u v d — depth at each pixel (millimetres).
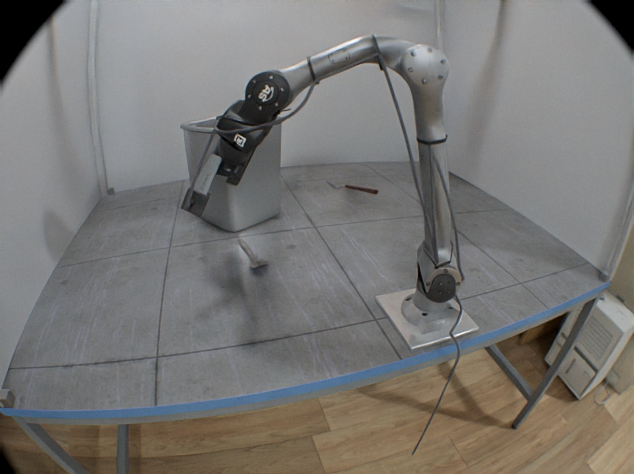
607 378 1341
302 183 1296
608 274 755
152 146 1239
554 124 889
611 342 1069
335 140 1490
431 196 477
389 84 416
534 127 984
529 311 666
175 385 491
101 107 1057
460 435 1225
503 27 932
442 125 451
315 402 1395
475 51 1138
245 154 549
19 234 561
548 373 1029
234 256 831
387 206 1124
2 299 461
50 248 738
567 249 930
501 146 1179
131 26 912
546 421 1217
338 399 1412
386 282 754
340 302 691
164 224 986
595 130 728
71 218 905
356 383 574
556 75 800
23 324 539
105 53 932
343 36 1225
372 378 580
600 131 709
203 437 1197
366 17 1193
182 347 564
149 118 1170
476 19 1048
